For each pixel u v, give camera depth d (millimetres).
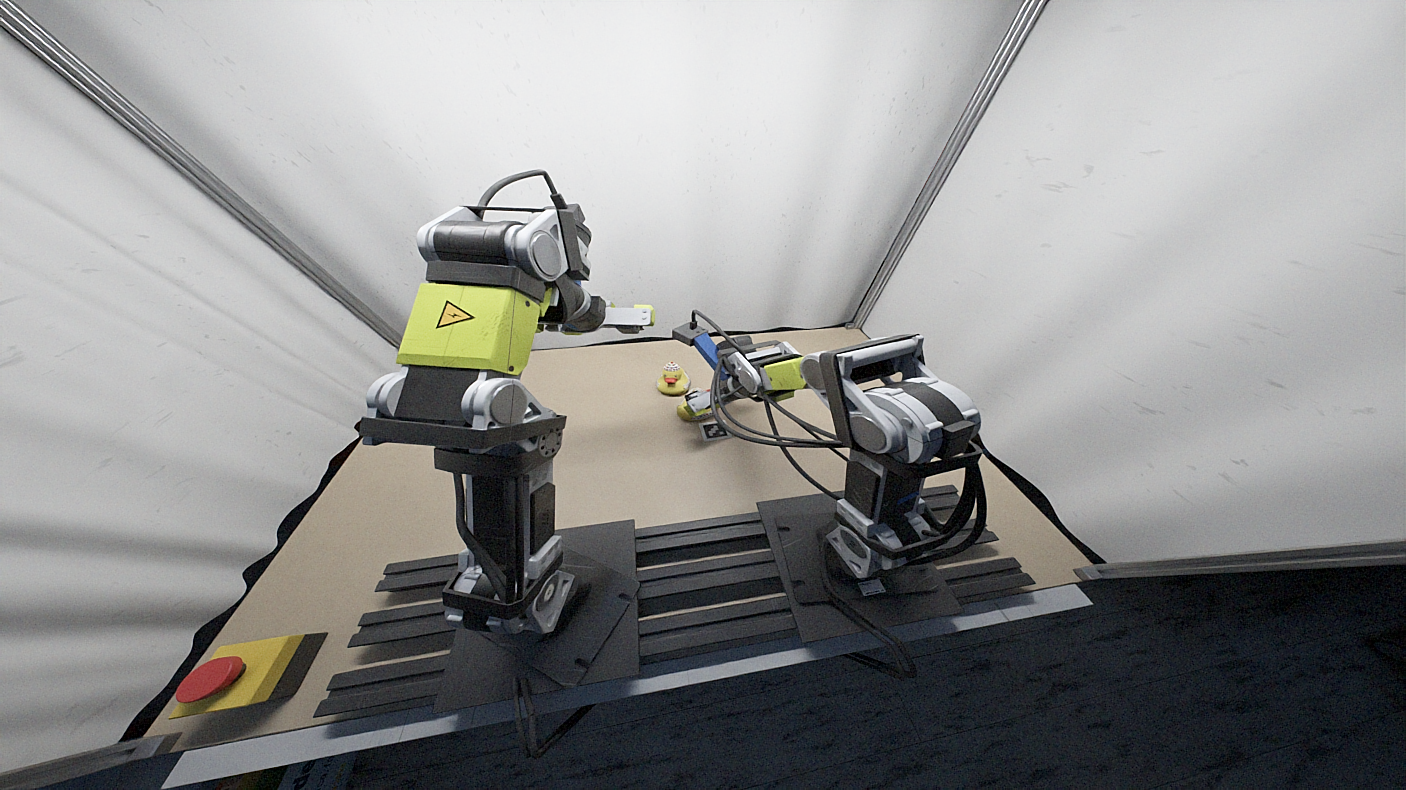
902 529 328
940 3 439
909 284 754
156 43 378
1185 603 1149
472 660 365
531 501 288
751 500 554
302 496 544
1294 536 330
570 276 348
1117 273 419
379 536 504
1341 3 263
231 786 673
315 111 445
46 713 310
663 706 945
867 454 279
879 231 727
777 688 976
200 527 425
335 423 608
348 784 835
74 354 359
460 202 554
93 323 371
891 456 257
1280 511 333
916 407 230
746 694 966
